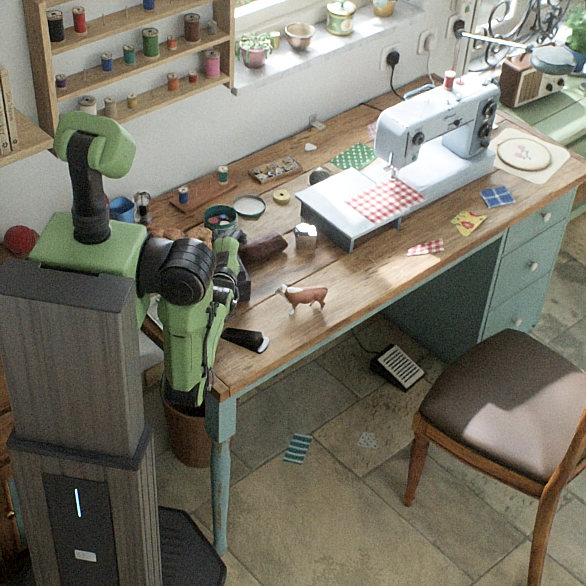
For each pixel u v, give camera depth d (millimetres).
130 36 2573
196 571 2613
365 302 2650
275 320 2580
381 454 3253
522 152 3190
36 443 1990
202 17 2705
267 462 3203
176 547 2662
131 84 2661
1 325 1788
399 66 3429
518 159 3160
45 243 1855
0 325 1789
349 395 3430
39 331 1782
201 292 1898
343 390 3445
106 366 1813
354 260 2772
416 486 3040
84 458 1973
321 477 3171
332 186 2889
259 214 2886
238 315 2592
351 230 2747
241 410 3353
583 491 3193
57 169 2643
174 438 3104
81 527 2131
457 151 3035
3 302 1749
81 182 1773
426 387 3479
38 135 2312
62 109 2549
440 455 3264
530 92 3733
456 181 2998
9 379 1881
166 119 2815
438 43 3513
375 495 3132
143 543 2138
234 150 3081
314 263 2753
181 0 2563
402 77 3475
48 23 2327
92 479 2017
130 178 2842
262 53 2959
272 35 3061
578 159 3201
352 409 3385
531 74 3671
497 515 3105
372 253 2799
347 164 3099
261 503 3085
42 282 1759
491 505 3132
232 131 3029
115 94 2641
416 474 2986
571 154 3219
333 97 3273
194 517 3034
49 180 2644
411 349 3610
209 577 2602
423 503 3121
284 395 3413
